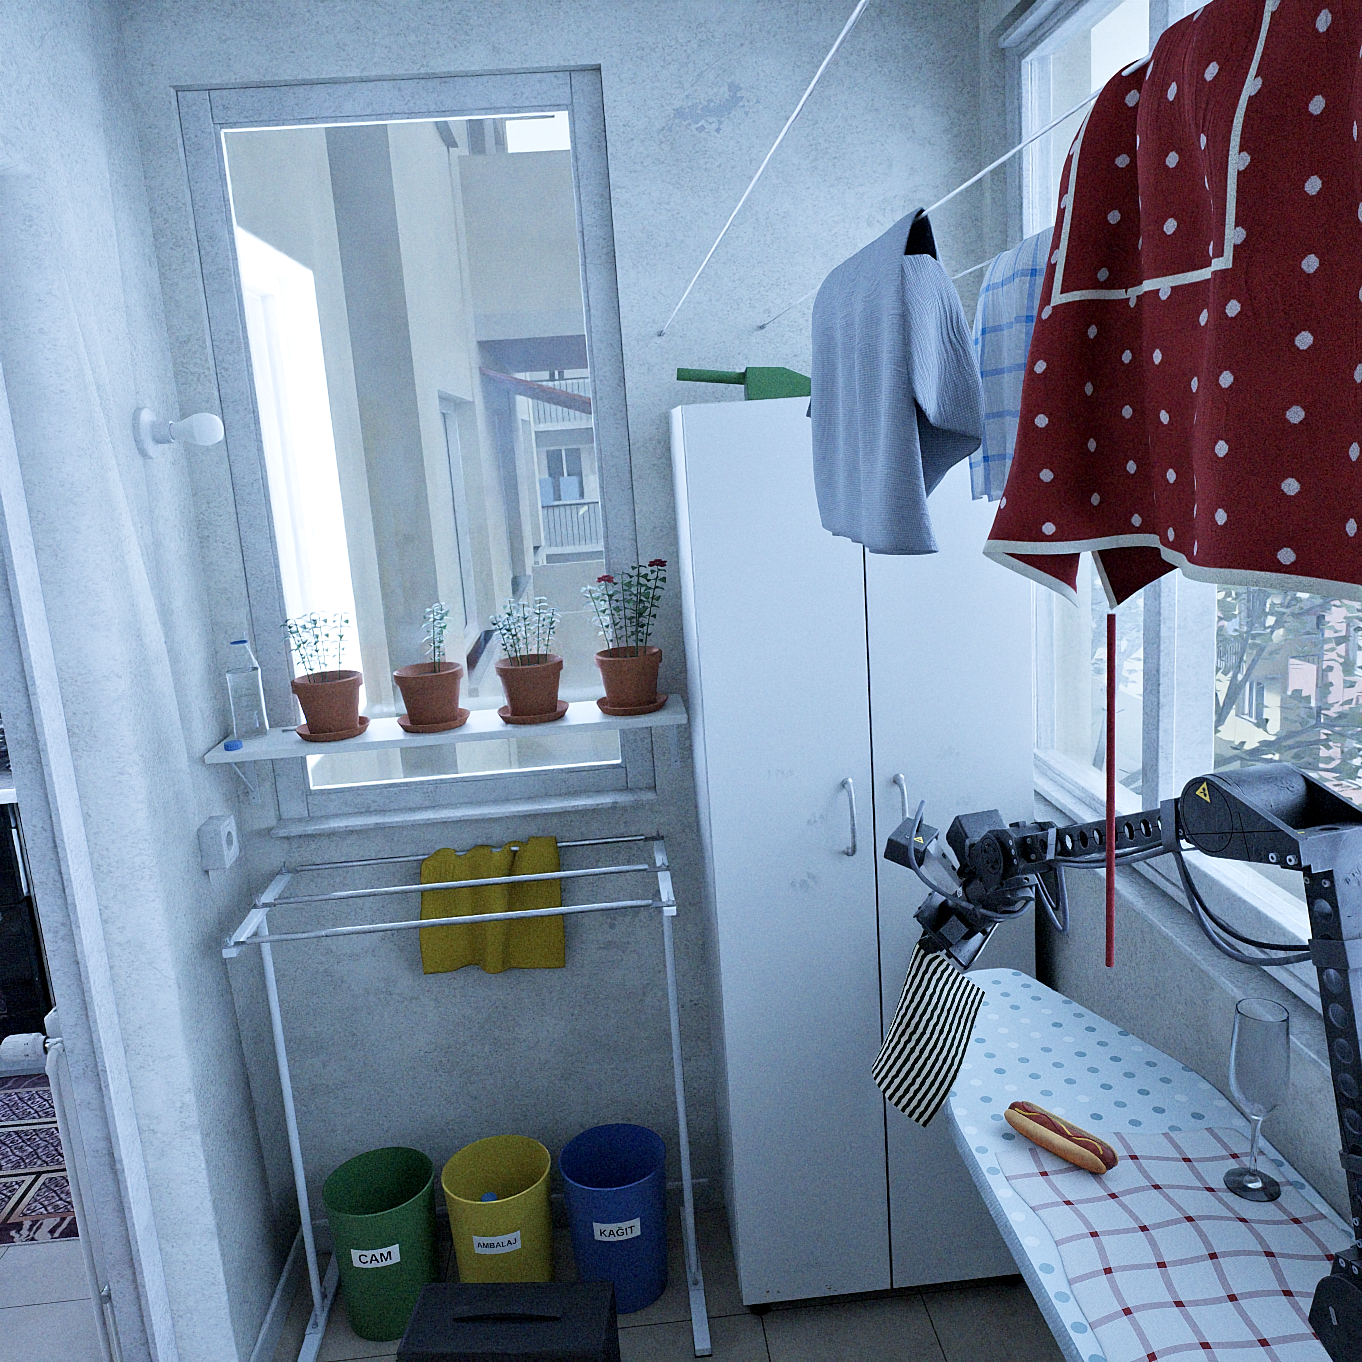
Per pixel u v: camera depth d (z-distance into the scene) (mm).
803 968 2123
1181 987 1692
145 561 1997
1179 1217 1239
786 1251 2233
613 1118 2570
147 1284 1999
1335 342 532
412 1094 2524
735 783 2046
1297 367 547
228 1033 2209
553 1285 2112
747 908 2092
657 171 2200
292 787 2406
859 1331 2244
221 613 2298
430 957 2400
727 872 2076
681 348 2265
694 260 2236
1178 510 670
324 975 2458
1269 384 557
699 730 2126
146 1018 1975
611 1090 2557
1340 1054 893
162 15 2088
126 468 1948
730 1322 2290
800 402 1927
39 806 1833
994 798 2087
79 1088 1927
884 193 2238
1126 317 730
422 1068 2514
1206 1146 1352
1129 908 1848
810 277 2258
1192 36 615
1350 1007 866
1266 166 547
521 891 2402
